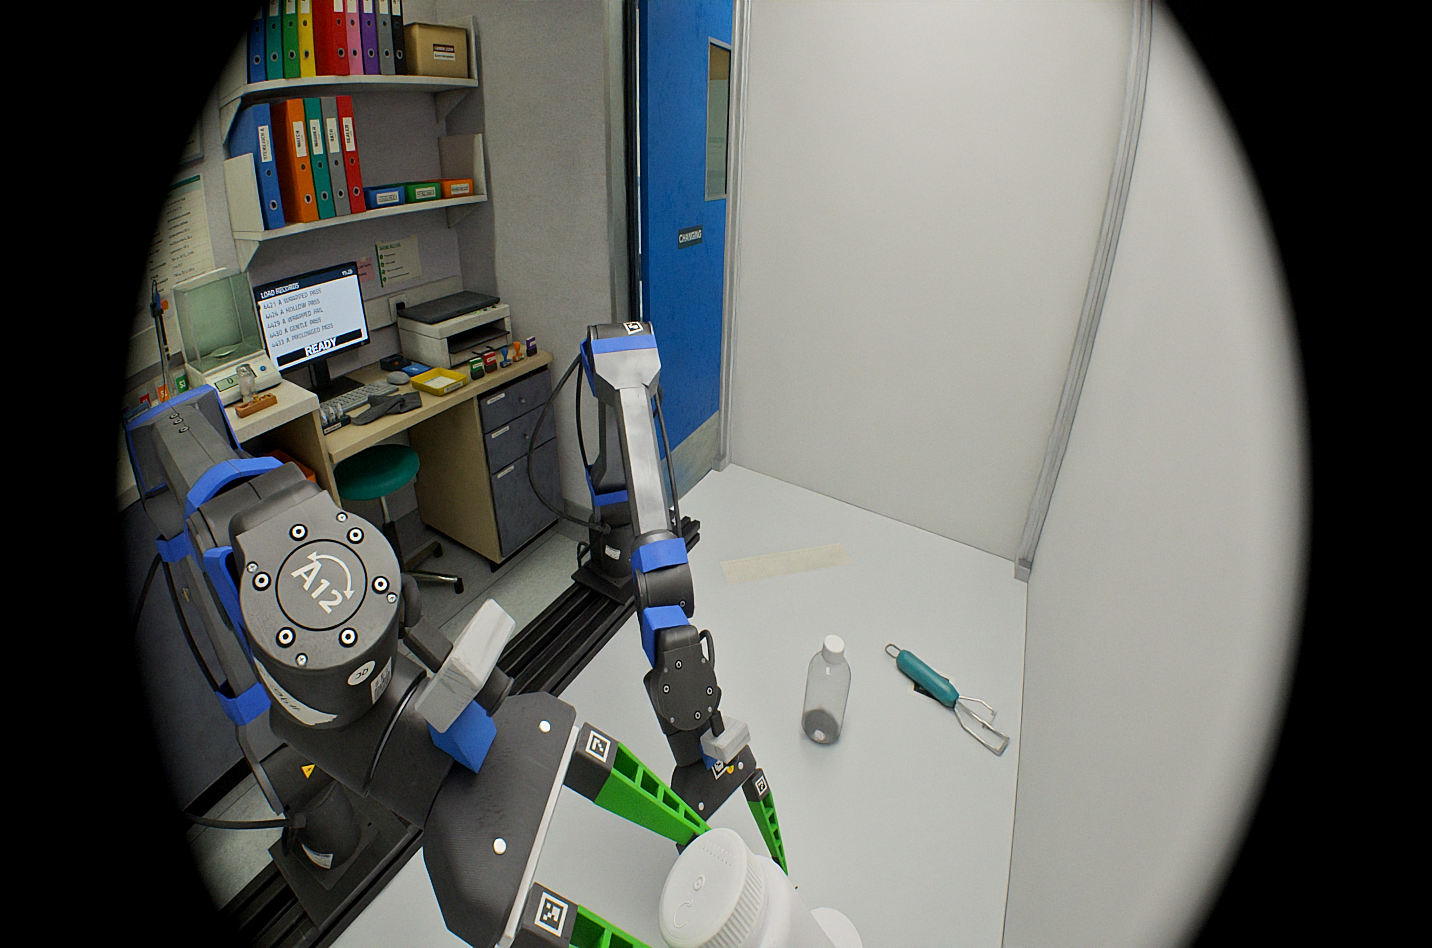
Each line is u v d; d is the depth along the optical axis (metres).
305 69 1.440
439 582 2.306
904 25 0.895
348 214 1.696
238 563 0.190
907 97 0.936
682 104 2.135
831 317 1.154
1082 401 0.892
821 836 0.653
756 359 1.280
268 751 0.458
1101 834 0.379
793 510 1.247
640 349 0.650
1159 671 0.355
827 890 0.601
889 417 1.161
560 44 1.831
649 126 1.966
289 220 1.607
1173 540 0.384
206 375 1.372
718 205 2.609
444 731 0.216
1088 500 0.702
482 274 2.423
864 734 0.774
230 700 0.433
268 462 0.268
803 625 0.949
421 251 2.277
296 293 1.708
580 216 2.047
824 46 0.975
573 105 1.894
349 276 1.870
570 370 0.711
